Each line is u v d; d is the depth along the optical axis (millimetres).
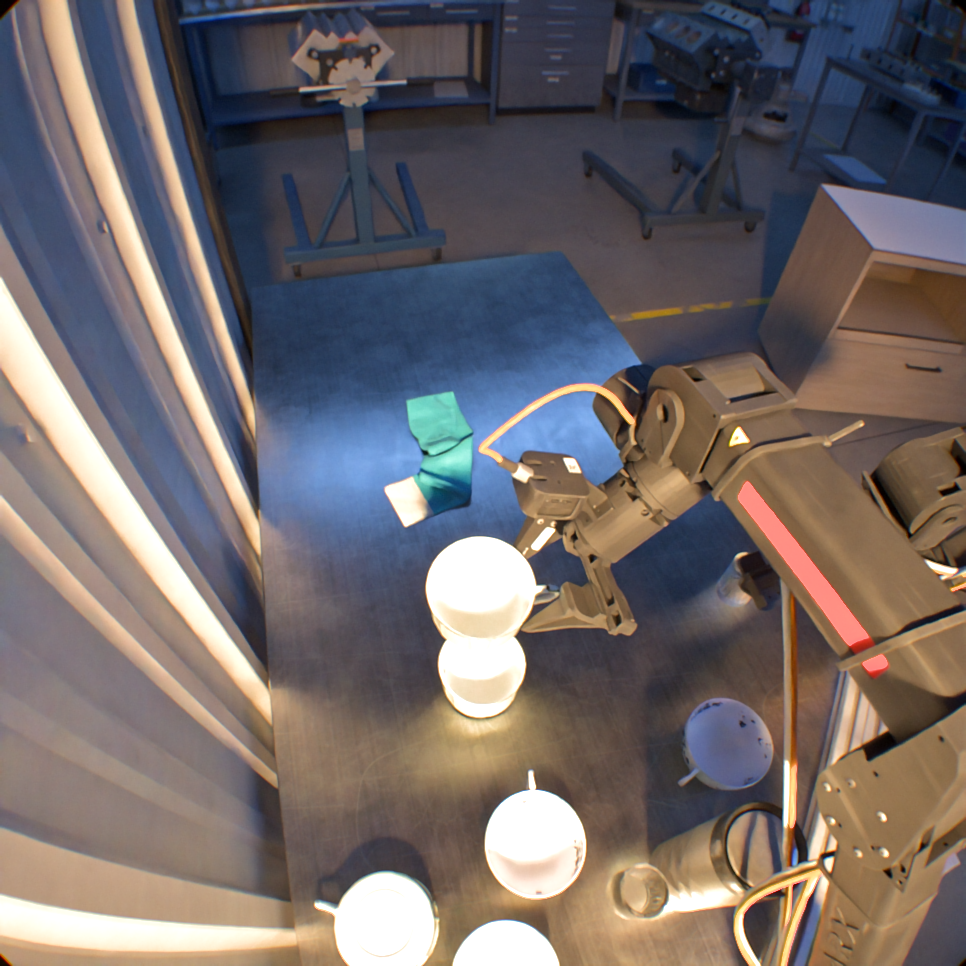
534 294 1200
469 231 3207
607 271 2991
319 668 675
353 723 636
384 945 460
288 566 761
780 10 4489
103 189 455
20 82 314
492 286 1213
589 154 3655
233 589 683
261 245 3042
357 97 2194
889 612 253
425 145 4038
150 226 588
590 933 514
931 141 5220
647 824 580
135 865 280
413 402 953
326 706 647
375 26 4183
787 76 4206
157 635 423
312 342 1068
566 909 528
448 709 651
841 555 274
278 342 1064
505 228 3247
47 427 320
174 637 476
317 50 2261
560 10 3962
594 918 523
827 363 2137
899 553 274
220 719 528
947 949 1131
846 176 3713
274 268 2892
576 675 683
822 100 5576
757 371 358
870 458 2201
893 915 274
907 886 255
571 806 590
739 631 726
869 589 261
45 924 197
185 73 813
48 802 248
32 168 339
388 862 549
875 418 2356
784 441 319
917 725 241
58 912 201
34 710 248
